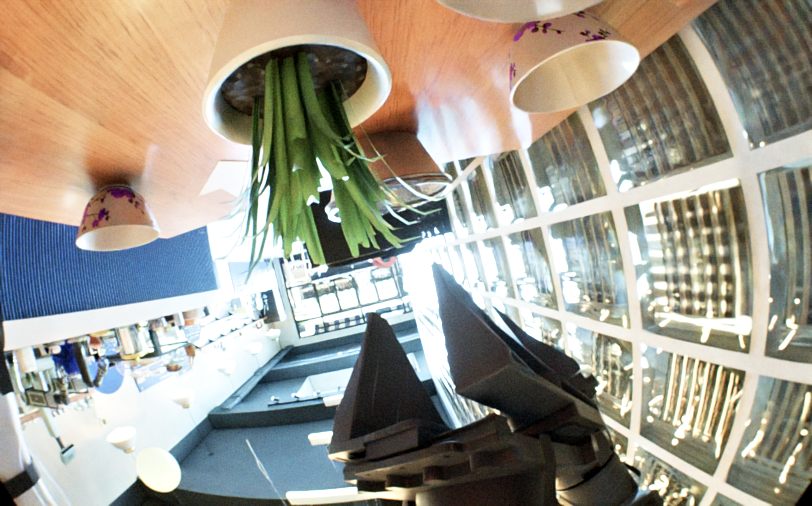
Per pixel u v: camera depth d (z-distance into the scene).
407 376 0.150
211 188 0.283
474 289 1.074
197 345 4.269
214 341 4.796
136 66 0.086
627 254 0.316
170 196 0.258
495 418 0.071
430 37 0.155
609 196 0.329
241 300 6.155
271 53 0.074
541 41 0.122
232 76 0.076
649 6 0.110
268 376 6.193
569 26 0.110
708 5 0.080
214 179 0.264
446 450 0.068
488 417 0.073
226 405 4.018
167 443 2.494
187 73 0.114
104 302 0.942
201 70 0.118
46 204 0.122
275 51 0.074
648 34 0.146
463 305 0.107
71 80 0.059
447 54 0.177
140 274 1.311
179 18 0.077
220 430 3.713
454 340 0.097
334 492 1.460
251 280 6.553
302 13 0.064
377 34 0.142
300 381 6.004
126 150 0.145
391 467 0.077
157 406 2.692
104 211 0.152
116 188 0.171
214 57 0.068
